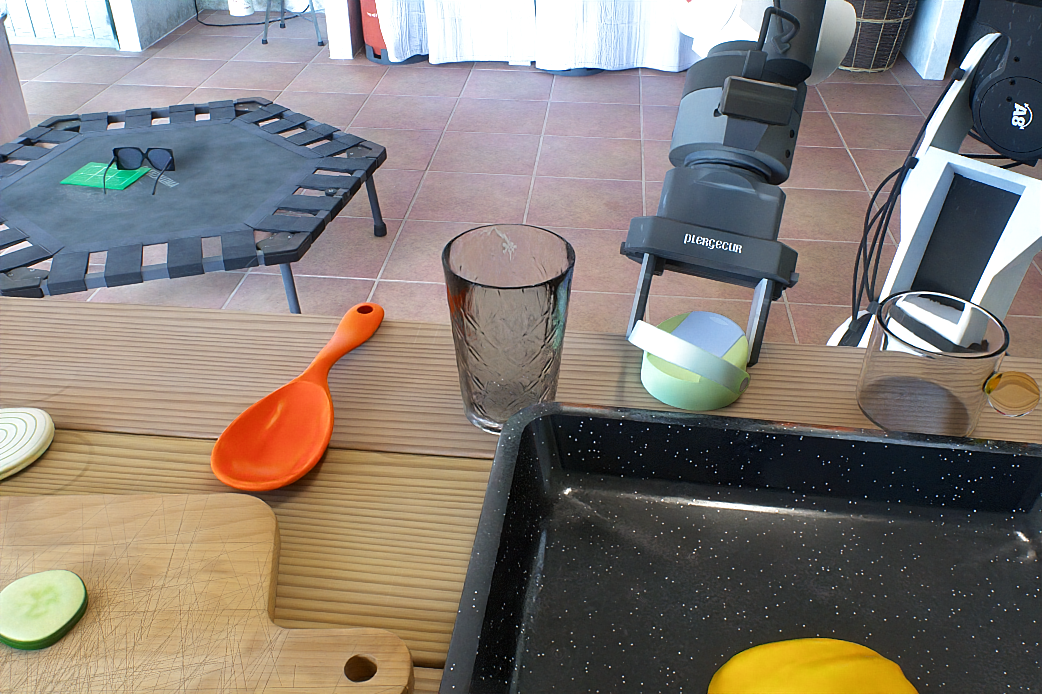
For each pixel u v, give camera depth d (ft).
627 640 1.510
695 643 1.506
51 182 7.690
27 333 2.270
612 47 12.464
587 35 12.313
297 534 1.712
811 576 1.625
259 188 7.612
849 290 7.925
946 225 3.326
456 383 2.108
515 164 10.135
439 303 7.714
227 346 2.228
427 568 1.645
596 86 12.309
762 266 2.055
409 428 1.973
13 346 2.223
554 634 1.520
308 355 2.198
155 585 1.535
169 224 7.063
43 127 8.649
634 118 11.325
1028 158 3.124
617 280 8.045
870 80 12.570
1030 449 1.699
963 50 13.124
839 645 1.416
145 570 1.562
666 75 12.708
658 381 2.038
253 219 7.133
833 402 2.056
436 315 7.558
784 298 7.815
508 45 12.764
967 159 3.143
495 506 1.569
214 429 1.967
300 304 7.691
